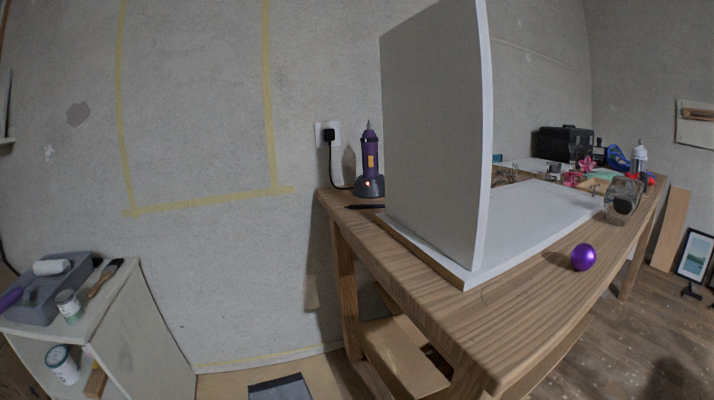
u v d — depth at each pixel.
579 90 1.457
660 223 1.100
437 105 0.340
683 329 0.516
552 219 0.445
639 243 0.874
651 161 1.158
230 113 0.704
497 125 1.135
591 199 0.527
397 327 0.803
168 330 0.704
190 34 0.594
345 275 0.848
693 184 0.823
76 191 0.512
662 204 1.085
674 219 0.961
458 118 0.306
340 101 0.830
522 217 0.473
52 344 0.310
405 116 0.422
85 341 0.263
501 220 0.470
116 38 0.483
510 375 0.172
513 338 0.214
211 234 0.749
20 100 0.317
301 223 0.866
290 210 0.841
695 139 0.768
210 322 0.795
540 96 1.247
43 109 0.391
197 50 0.617
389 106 0.468
